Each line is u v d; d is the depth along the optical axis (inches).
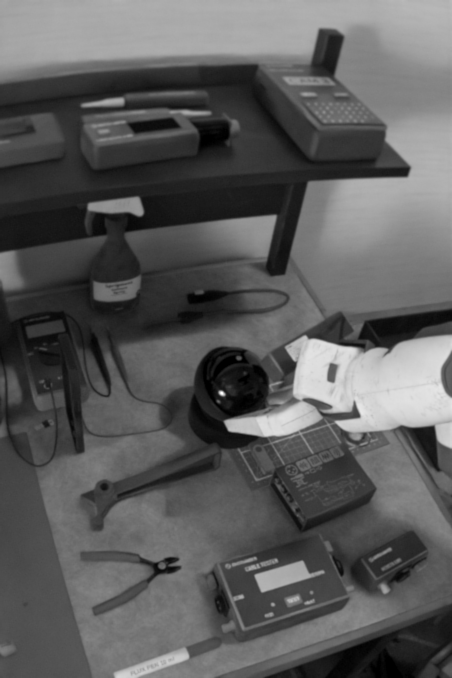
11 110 29.74
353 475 35.79
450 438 27.34
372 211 48.27
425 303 60.47
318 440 38.78
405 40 35.82
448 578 35.14
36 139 26.24
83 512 34.28
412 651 70.01
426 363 23.60
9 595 31.19
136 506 34.91
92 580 32.34
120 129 26.86
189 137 27.63
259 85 31.87
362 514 36.59
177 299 43.79
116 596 31.63
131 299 41.60
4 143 25.82
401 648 70.04
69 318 41.59
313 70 31.96
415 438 48.56
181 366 40.58
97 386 38.87
